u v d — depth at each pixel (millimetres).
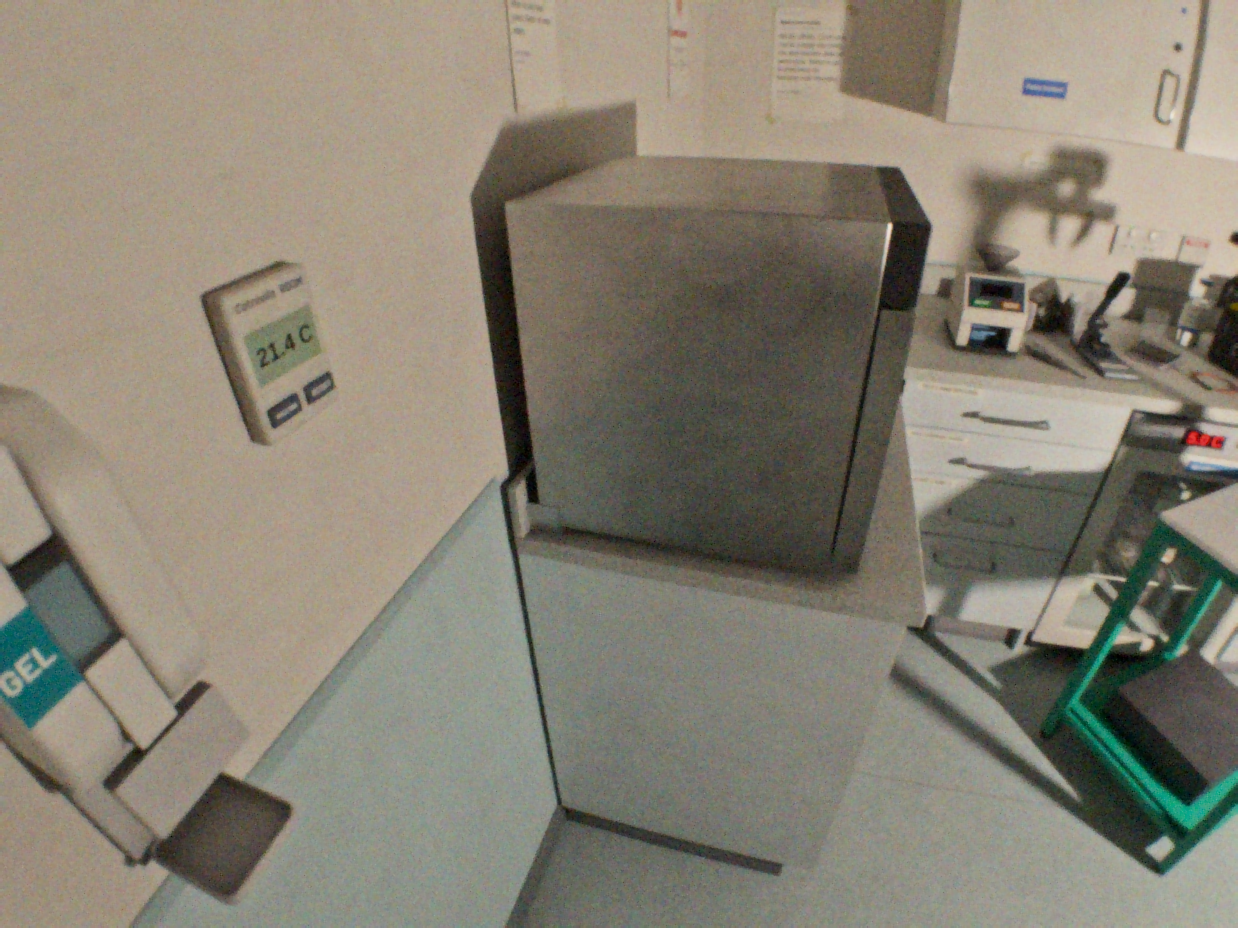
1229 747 1198
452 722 840
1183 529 1115
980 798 1423
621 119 1143
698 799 1183
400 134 570
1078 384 1333
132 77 321
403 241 603
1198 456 1328
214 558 441
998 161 1633
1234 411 1223
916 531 920
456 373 736
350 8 476
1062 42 1240
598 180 802
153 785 303
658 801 1230
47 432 255
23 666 233
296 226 472
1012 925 1162
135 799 291
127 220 340
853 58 1609
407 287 622
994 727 1590
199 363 408
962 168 1671
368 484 608
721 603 883
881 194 710
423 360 668
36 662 240
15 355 289
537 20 776
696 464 797
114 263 337
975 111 1375
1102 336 1472
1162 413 1327
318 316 511
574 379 783
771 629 882
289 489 507
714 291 673
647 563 878
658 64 1311
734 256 647
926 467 1558
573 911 1251
